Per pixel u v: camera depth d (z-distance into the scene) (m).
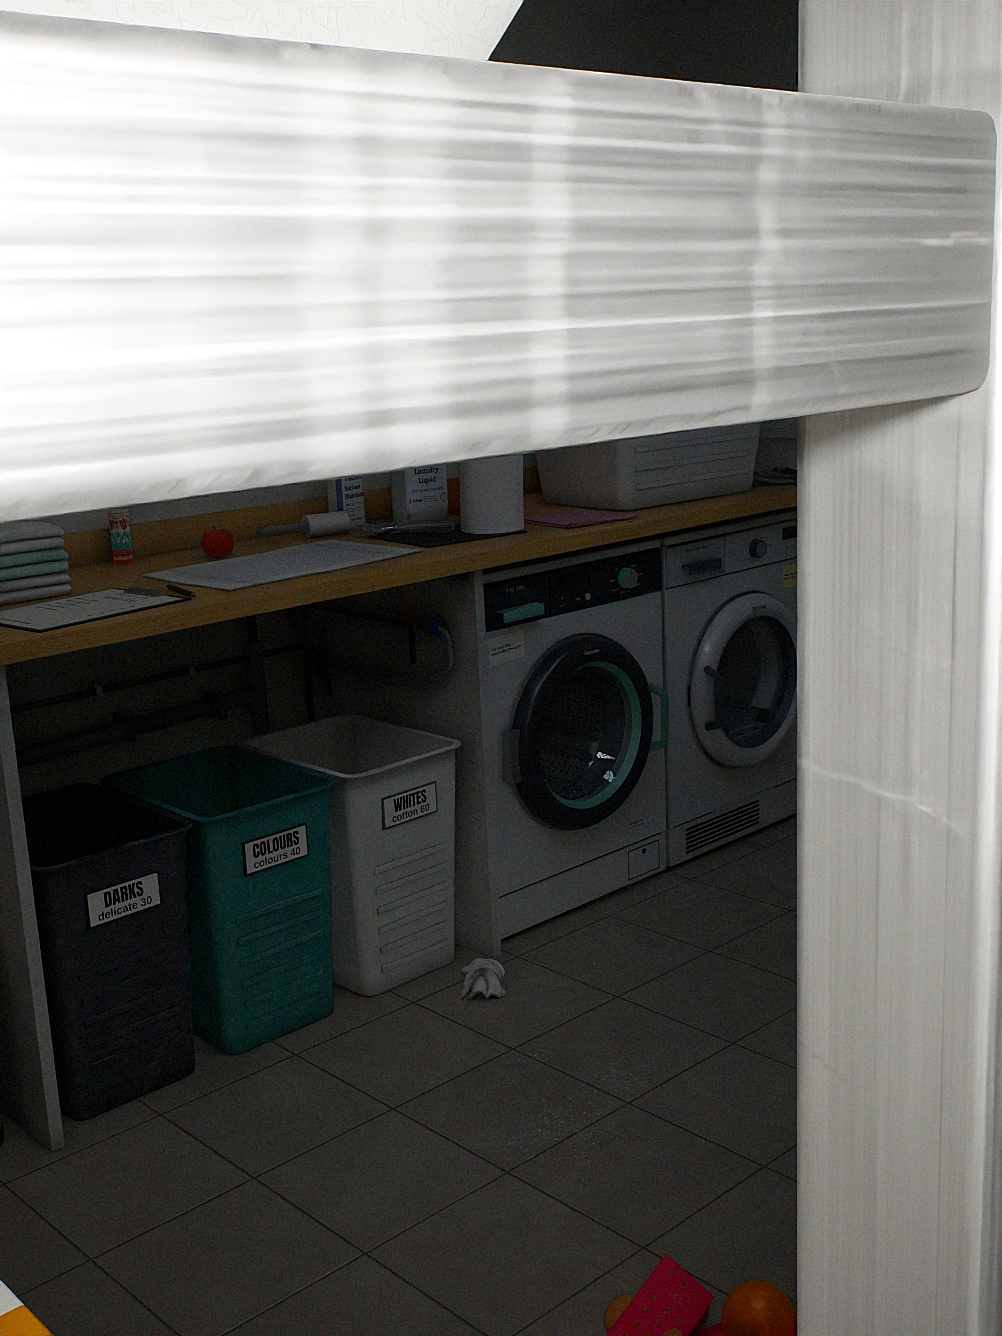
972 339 0.162
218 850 2.802
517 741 3.264
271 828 2.875
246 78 0.097
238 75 0.096
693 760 3.746
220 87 0.096
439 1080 2.792
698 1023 2.964
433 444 0.112
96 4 0.165
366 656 3.430
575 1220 2.345
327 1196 2.441
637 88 0.122
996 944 0.180
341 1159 2.546
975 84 0.160
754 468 3.835
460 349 0.112
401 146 0.106
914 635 0.178
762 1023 2.952
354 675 3.478
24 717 3.127
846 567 0.183
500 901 3.344
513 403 0.117
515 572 3.227
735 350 0.135
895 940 0.189
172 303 0.095
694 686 3.676
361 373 0.106
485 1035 2.956
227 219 0.097
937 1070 0.188
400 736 3.327
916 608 0.177
